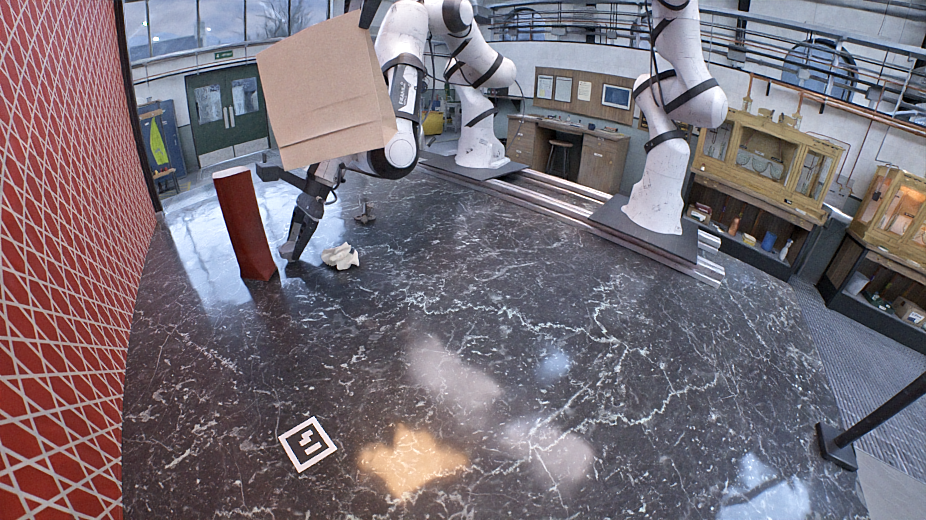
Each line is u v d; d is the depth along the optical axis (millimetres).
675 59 426
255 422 257
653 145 573
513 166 1040
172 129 4086
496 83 852
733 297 455
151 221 656
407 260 578
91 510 81
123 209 435
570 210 725
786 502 119
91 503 85
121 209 423
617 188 3517
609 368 348
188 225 697
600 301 474
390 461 245
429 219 741
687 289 492
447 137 6843
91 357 186
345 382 330
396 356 374
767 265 1952
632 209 676
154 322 353
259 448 230
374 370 351
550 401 312
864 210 1167
